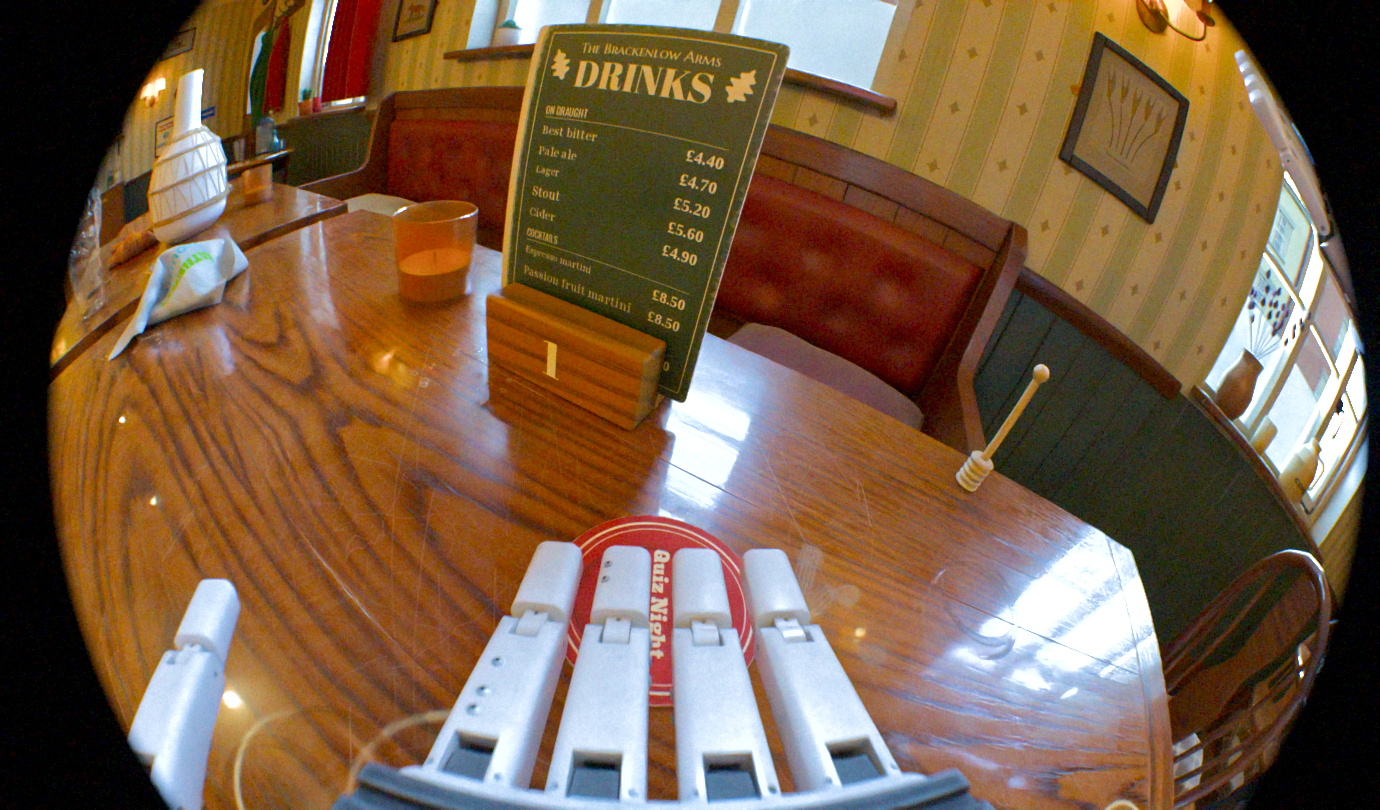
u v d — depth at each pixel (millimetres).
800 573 209
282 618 112
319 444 183
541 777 111
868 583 212
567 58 184
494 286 363
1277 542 504
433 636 138
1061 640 199
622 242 233
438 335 286
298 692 94
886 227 739
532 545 184
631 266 238
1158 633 892
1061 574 247
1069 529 293
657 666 155
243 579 112
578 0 861
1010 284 639
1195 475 669
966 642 192
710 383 320
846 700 68
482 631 147
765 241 845
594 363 241
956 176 701
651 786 118
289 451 172
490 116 957
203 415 157
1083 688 170
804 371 697
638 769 52
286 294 280
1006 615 210
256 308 252
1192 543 729
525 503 201
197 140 249
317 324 259
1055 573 246
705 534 212
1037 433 875
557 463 226
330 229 413
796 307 888
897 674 172
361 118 1226
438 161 1058
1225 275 447
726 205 203
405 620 138
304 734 84
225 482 138
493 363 276
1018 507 298
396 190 1194
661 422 273
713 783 52
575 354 243
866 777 51
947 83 604
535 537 188
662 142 196
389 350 259
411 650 130
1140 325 635
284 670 97
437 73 999
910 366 846
